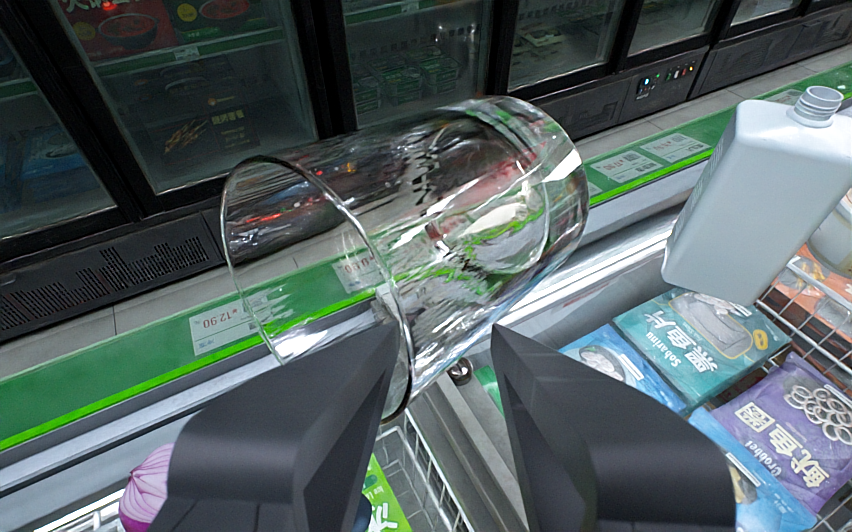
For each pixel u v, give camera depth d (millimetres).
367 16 1419
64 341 1443
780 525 492
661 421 75
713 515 65
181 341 459
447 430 390
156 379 422
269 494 68
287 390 86
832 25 2762
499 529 354
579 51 2038
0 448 381
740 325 679
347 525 100
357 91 1622
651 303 724
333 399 84
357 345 115
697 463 66
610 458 67
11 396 424
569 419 76
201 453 69
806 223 389
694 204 444
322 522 96
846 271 489
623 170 636
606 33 1863
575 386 90
